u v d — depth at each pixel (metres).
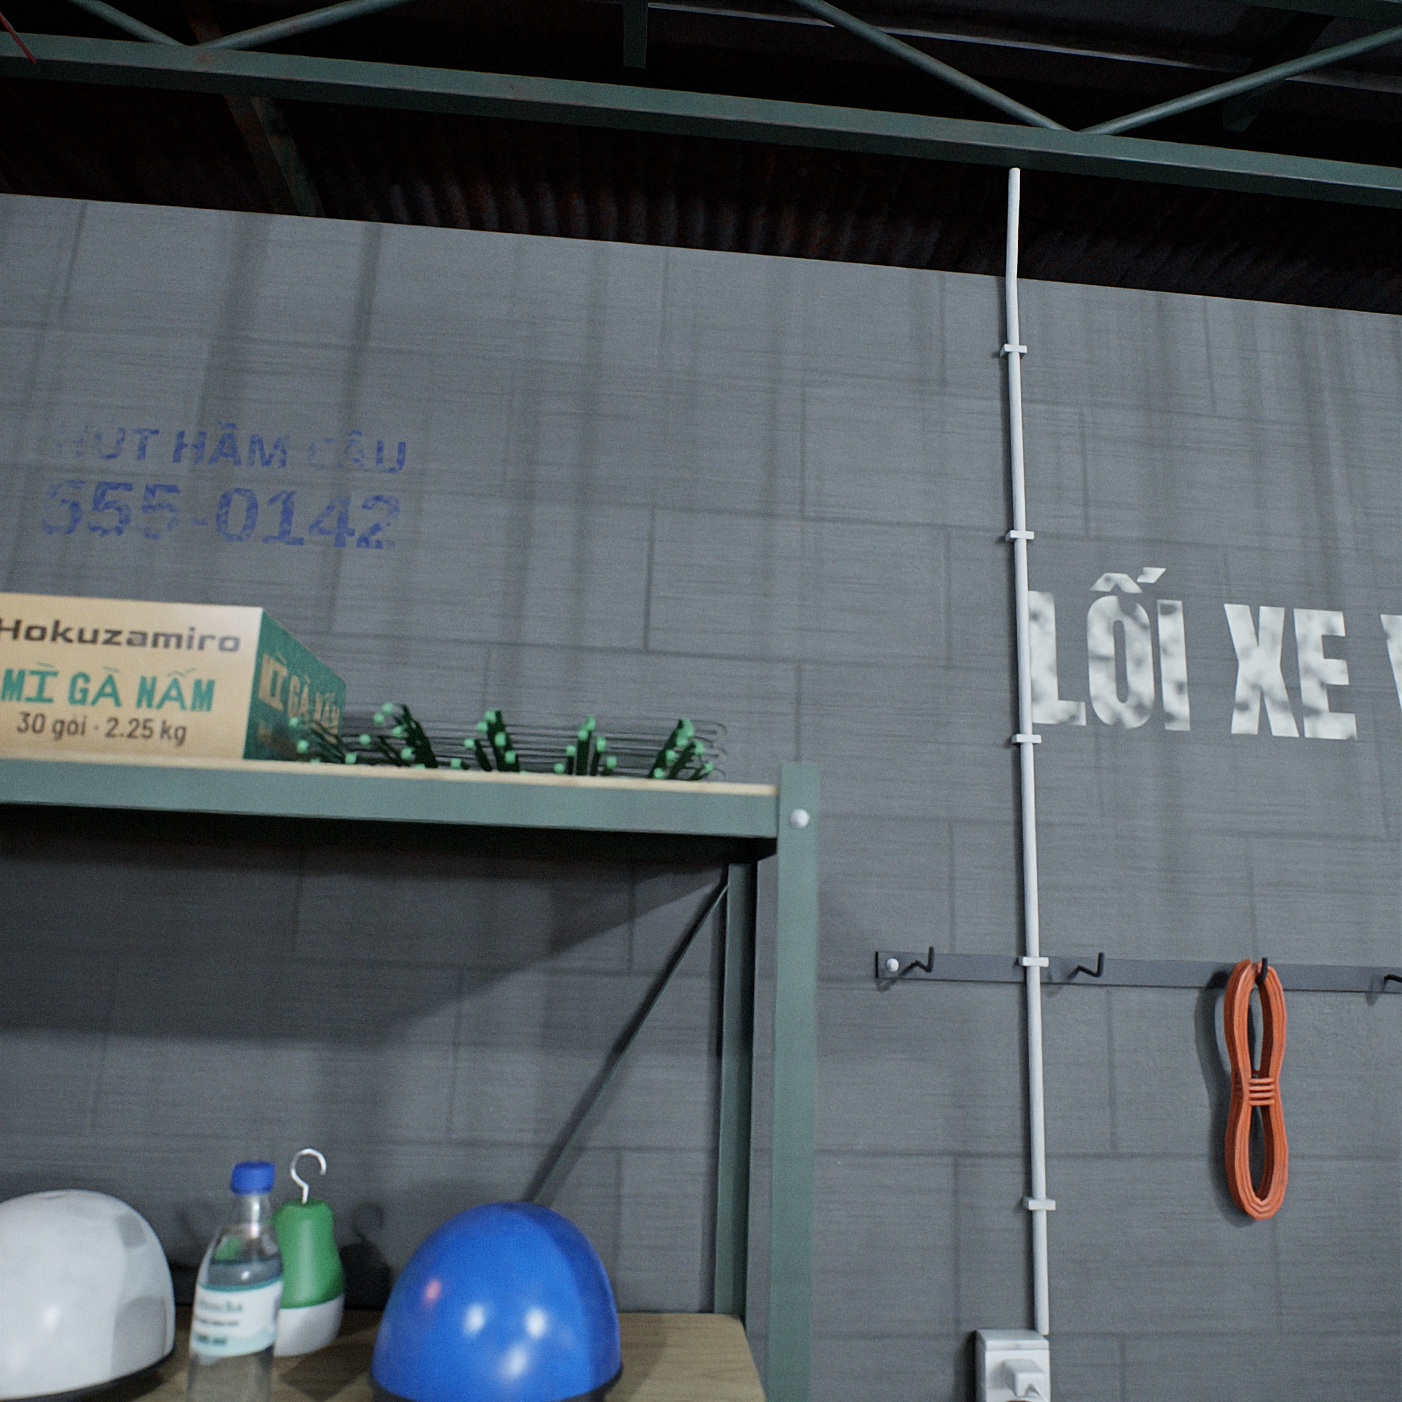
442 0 1.743
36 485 1.290
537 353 1.388
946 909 1.276
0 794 0.816
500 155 2.373
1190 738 1.352
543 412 1.371
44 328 1.335
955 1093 1.230
